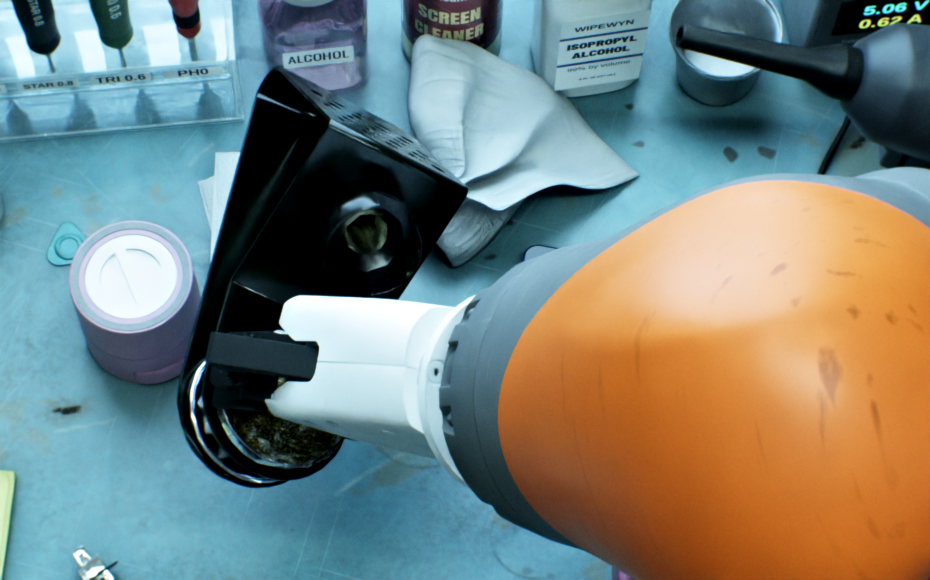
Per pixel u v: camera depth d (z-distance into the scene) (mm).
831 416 593
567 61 1139
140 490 1090
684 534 625
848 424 594
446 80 1136
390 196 931
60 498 1088
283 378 916
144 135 1169
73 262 1069
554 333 675
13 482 1083
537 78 1169
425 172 949
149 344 1070
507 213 1147
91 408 1107
